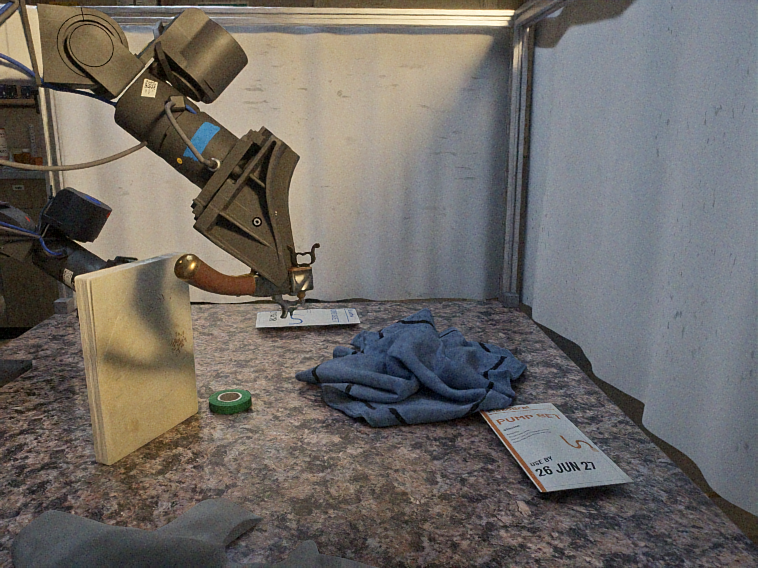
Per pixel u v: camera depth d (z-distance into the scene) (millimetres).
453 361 838
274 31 1197
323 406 814
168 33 522
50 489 621
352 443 717
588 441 693
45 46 465
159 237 1283
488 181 1287
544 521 572
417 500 605
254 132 512
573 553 527
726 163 610
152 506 594
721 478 607
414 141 1268
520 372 891
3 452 692
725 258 615
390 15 1164
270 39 1200
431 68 1233
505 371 862
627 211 808
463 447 708
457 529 560
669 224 739
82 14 473
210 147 523
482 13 1166
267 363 966
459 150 1271
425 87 1243
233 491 620
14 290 3219
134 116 521
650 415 743
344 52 1224
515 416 747
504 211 1276
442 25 1169
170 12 1136
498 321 1183
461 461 677
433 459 681
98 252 1281
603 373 897
